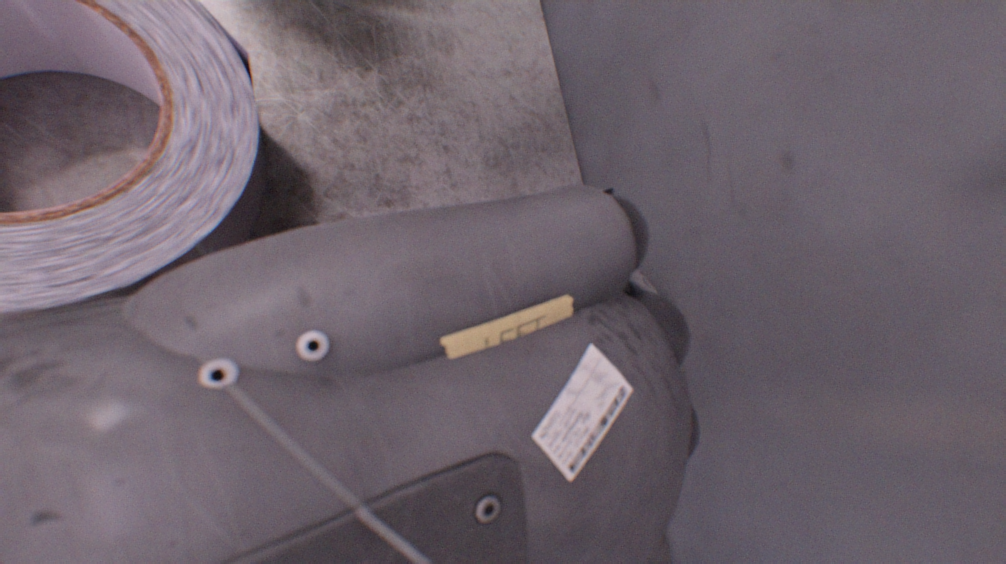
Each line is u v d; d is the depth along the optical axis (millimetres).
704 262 217
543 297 52
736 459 220
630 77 240
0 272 115
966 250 134
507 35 273
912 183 143
